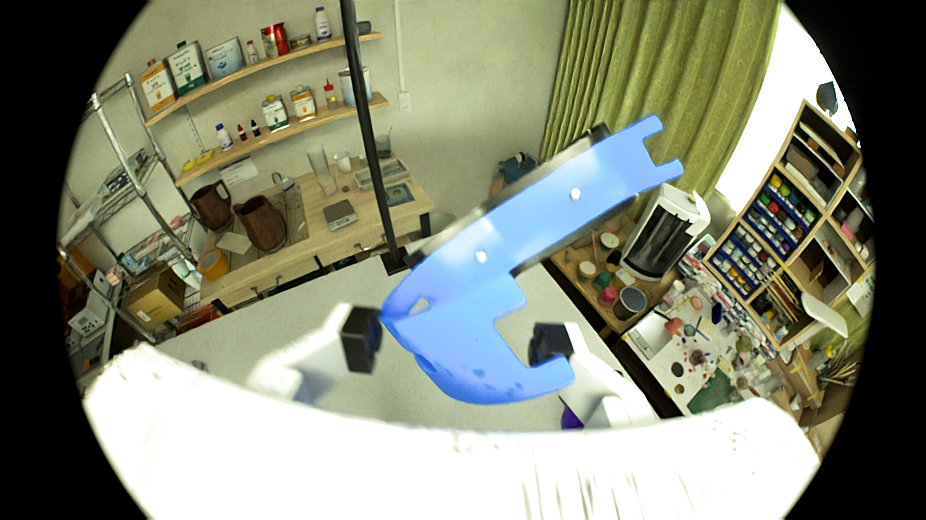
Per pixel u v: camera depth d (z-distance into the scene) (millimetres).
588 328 534
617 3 855
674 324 723
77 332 483
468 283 168
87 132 362
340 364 83
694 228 809
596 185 151
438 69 1113
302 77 856
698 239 1124
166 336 1094
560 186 154
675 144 1006
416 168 1448
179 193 807
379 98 987
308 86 851
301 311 540
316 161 1077
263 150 963
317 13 657
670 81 903
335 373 82
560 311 558
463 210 1865
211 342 473
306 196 1040
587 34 1092
